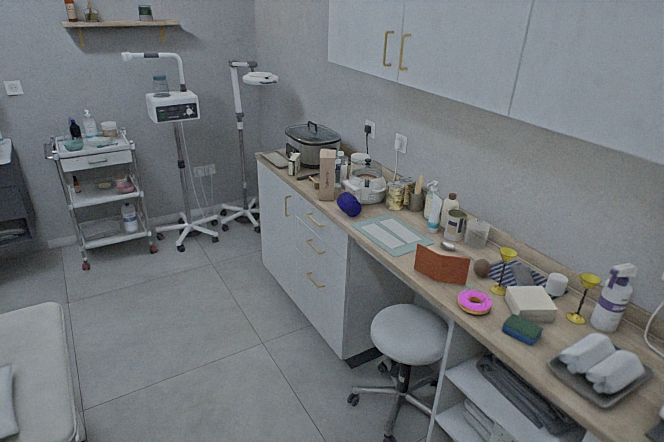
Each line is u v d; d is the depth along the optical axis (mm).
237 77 3226
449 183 1976
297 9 2771
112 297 2818
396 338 1844
